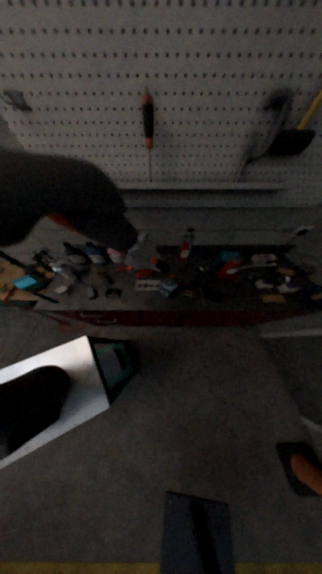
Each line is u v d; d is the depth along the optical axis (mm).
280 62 299
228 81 321
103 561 662
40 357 544
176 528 712
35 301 1334
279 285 762
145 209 645
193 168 480
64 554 673
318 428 883
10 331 1425
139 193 560
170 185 469
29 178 142
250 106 354
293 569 650
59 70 308
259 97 341
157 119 375
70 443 913
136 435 937
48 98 343
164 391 1096
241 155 447
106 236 274
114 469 843
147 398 1067
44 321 1500
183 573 639
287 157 451
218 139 412
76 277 790
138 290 737
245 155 434
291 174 497
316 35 273
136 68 306
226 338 1377
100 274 820
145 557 668
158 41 278
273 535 705
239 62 299
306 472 778
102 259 819
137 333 1411
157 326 1361
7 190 137
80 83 323
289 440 922
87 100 346
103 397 462
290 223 719
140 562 661
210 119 375
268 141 405
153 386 1117
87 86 327
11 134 414
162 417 996
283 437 931
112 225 256
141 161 462
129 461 863
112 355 1005
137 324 1221
